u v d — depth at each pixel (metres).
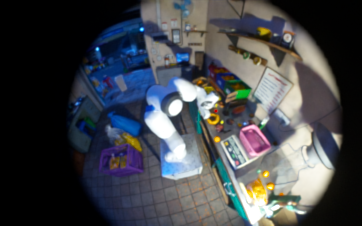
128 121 1.394
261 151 0.650
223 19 0.995
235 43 0.988
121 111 2.033
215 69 1.331
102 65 4.714
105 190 0.932
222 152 0.781
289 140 0.724
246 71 1.041
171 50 1.695
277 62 0.590
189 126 1.915
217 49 1.458
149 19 1.019
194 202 1.100
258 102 0.998
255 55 0.815
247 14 0.636
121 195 0.972
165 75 1.827
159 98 0.330
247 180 0.574
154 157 1.450
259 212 0.483
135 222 0.777
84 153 1.178
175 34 1.409
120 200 0.920
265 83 0.834
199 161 0.858
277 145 0.854
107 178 1.065
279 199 0.424
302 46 0.372
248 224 0.790
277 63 0.601
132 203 0.946
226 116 1.053
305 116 0.541
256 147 0.709
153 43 1.387
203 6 1.105
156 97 0.335
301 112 0.569
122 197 0.958
